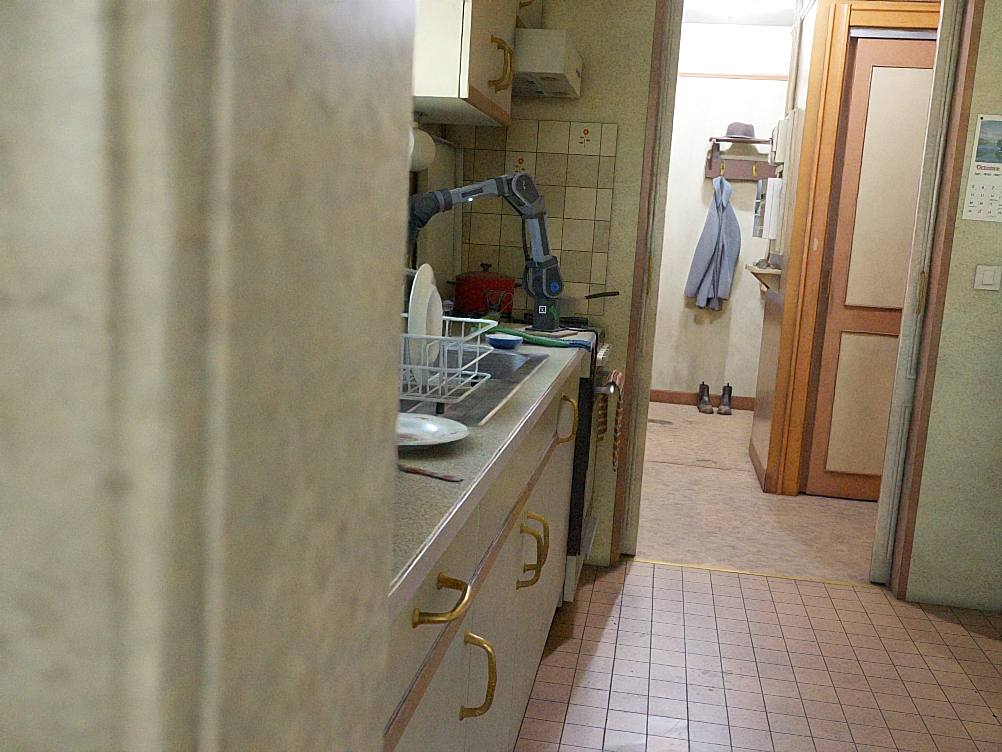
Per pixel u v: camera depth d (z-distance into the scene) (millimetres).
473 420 1425
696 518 4161
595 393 3054
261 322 190
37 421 168
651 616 3062
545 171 3324
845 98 4398
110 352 166
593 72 3260
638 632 2933
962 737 2423
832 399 4560
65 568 172
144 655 171
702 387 6783
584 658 2731
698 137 6686
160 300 162
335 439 241
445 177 3231
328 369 231
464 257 3411
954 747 2371
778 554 3752
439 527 936
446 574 1144
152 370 164
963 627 3138
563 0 3243
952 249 3158
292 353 207
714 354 6877
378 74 249
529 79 2888
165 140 159
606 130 3272
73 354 166
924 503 3286
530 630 2131
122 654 172
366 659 287
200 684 186
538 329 2635
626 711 2444
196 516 178
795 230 4470
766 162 6581
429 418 1350
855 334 4507
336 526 248
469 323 2817
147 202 159
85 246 163
